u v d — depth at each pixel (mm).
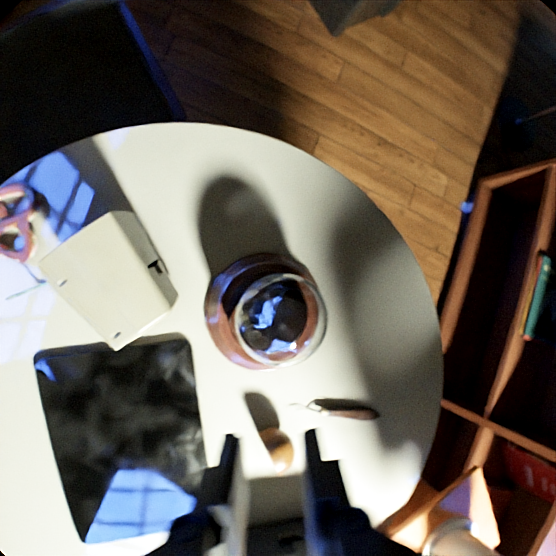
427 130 1353
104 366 358
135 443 371
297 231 425
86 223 353
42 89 553
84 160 349
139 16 1006
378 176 1291
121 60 591
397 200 1321
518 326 1023
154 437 377
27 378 341
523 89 1529
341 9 1071
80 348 357
